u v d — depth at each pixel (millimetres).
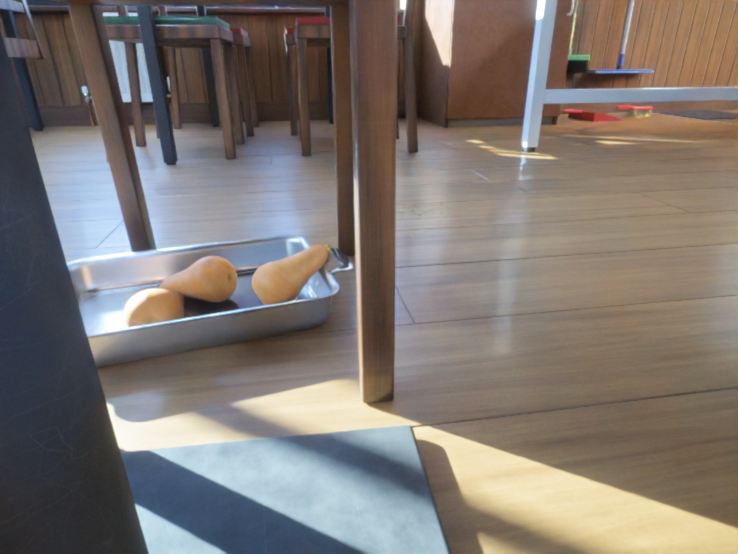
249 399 499
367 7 349
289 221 1057
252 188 1337
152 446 438
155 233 988
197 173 1524
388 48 361
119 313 668
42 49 2317
